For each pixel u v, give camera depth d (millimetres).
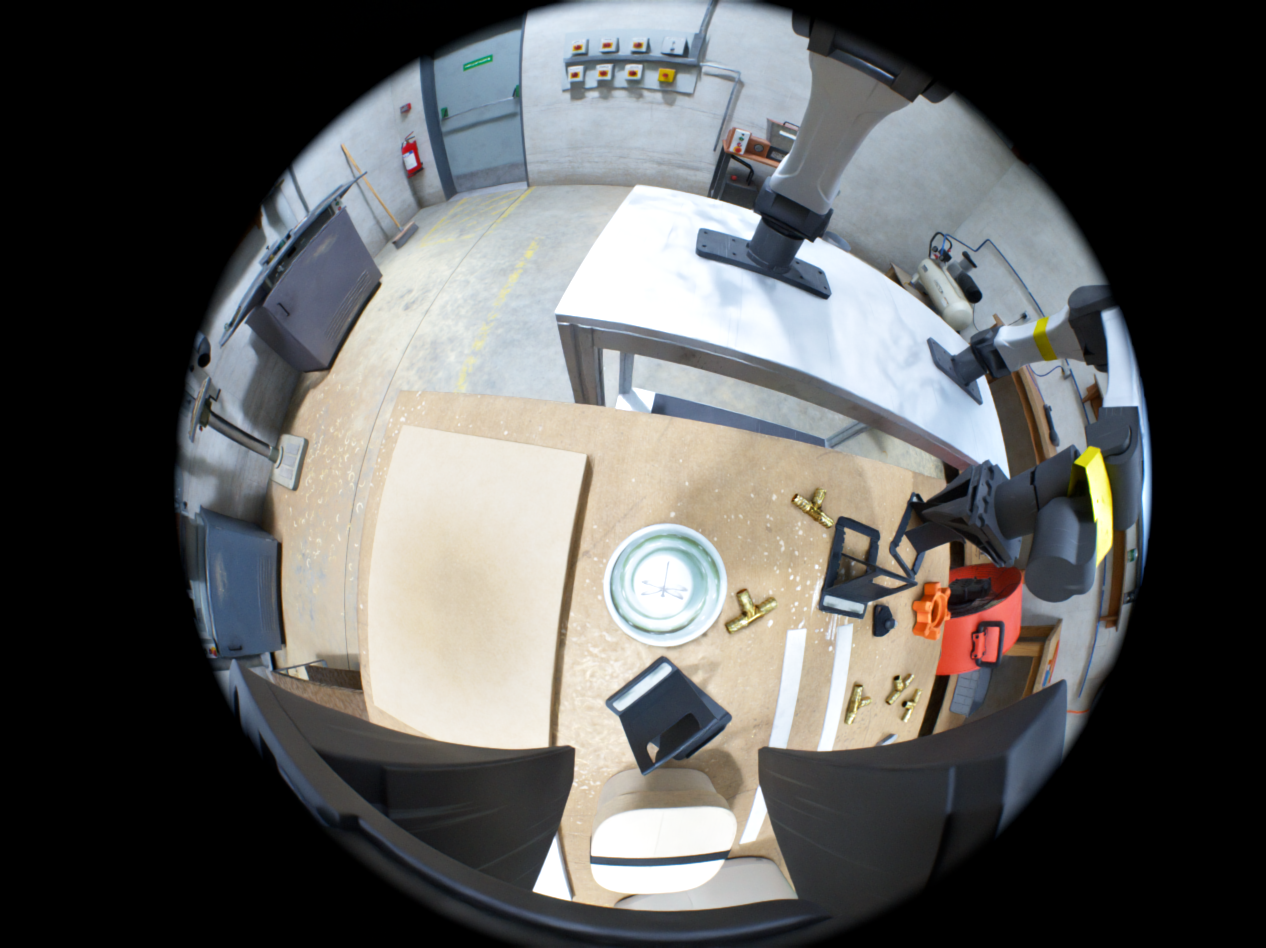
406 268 1254
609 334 295
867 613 263
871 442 1379
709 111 945
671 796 152
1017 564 931
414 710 159
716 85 692
